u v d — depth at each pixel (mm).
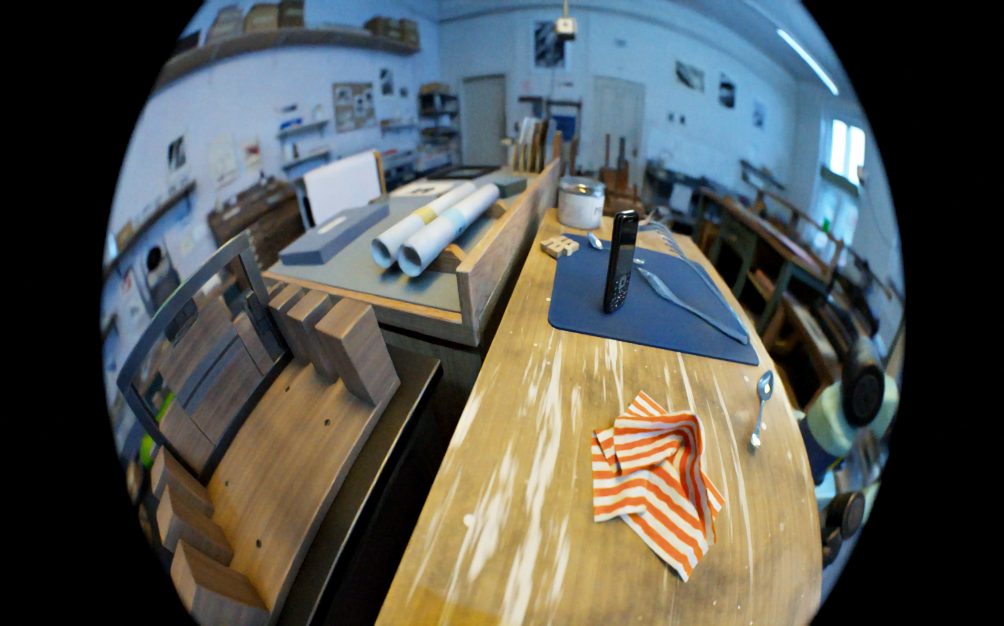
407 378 255
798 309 720
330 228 587
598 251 475
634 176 3675
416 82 3030
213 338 129
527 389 244
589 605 101
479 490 172
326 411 200
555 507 159
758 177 2505
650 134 3151
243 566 60
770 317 999
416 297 369
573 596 108
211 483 96
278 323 212
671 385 234
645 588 100
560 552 134
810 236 1752
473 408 229
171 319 71
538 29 2699
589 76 2973
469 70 3415
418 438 278
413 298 367
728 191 2736
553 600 108
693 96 2430
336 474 156
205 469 94
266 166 1325
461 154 4413
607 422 211
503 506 162
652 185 3628
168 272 438
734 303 350
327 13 1081
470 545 140
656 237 533
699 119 2605
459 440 204
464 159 4483
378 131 2664
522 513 158
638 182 3703
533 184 652
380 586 207
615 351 278
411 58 2698
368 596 179
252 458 141
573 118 3418
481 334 355
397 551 256
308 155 1649
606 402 227
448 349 397
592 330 301
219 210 912
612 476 171
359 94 2107
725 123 2378
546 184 864
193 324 102
